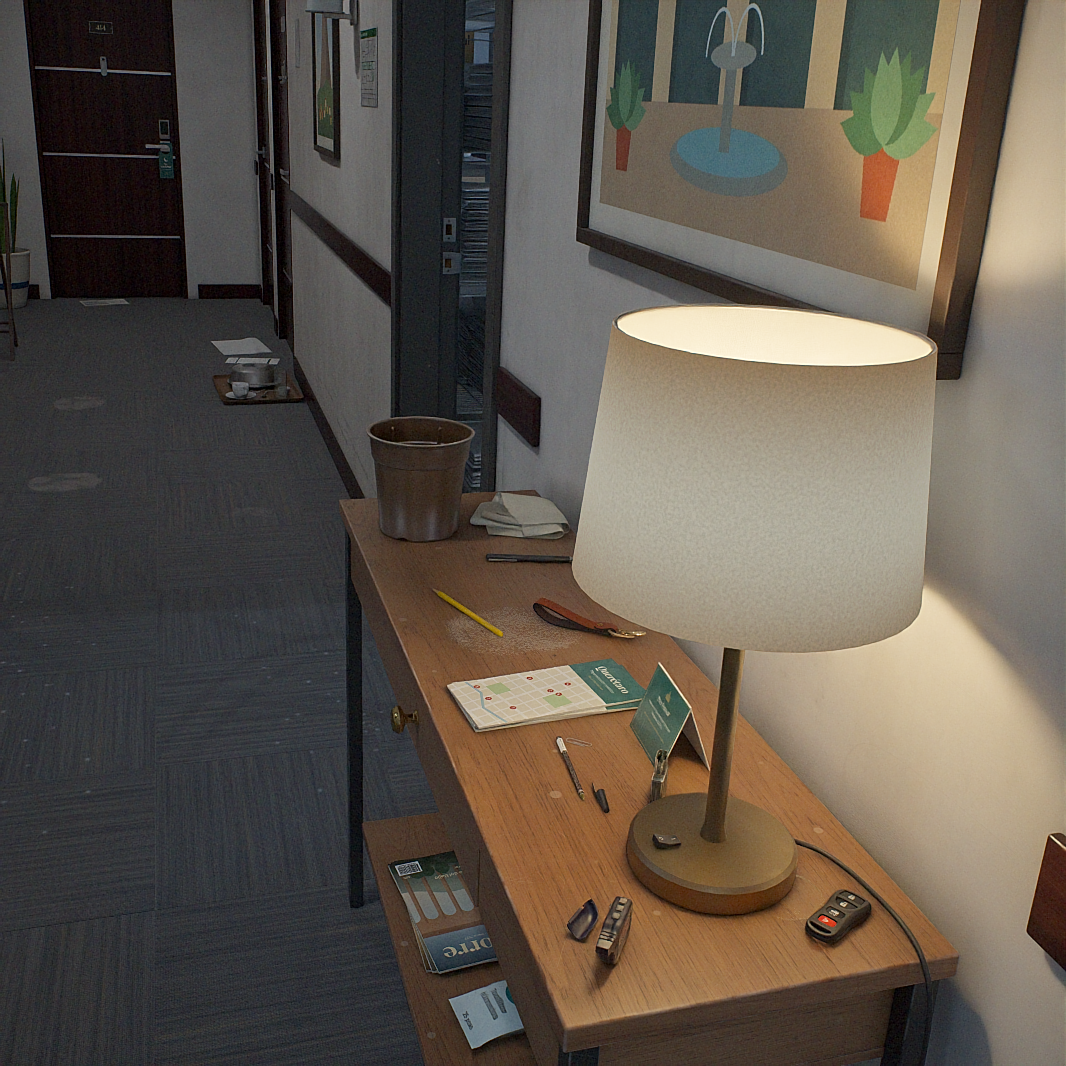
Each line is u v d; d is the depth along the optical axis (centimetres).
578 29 174.3
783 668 124.8
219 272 821.6
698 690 135.3
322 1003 194.8
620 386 85.4
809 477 79.1
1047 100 82.9
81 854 229.3
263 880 224.3
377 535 177.9
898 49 97.2
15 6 732.5
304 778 258.0
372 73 343.1
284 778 257.6
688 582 82.5
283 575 364.4
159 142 785.1
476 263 341.4
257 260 826.2
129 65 764.4
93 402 548.0
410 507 173.4
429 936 181.6
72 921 211.0
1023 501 87.6
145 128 779.8
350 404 429.0
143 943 206.4
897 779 105.6
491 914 111.3
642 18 148.0
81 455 470.6
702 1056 94.5
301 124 528.8
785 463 78.9
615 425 86.1
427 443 183.8
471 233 337.8
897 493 82.2
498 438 231.6
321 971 201.9
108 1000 193.3
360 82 366.6
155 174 791.1
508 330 220.2
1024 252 86.0
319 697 292.5
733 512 80.3
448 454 171.0
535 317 203.3
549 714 126.8
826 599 81.6
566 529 183.0
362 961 204.6
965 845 96.7
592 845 106.3
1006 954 92.5
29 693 288.0
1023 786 89.4
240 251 820.8
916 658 101.8
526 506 187.2
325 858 231.5
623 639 147.3
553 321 193.8
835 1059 99.2
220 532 396.9
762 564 80.7
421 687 133.1
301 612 339.3
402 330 322.4
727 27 126.1
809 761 120.7
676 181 141.0
